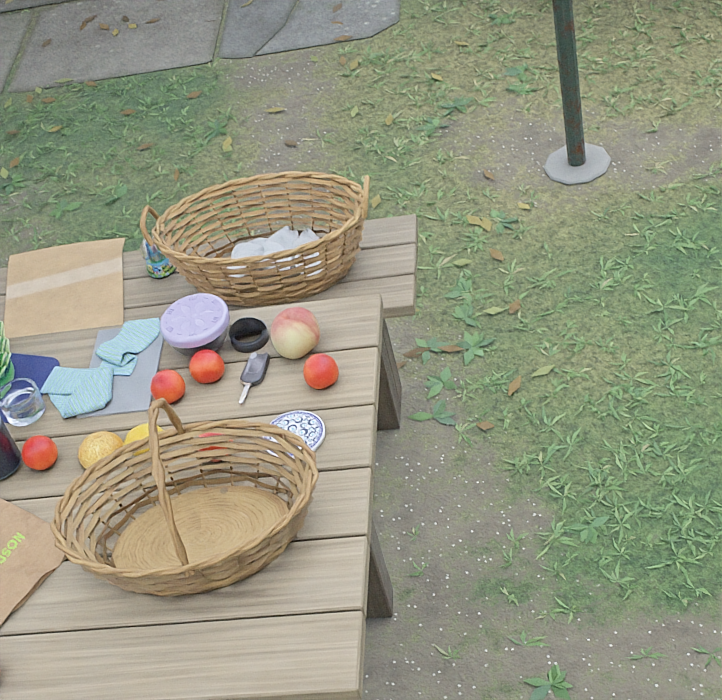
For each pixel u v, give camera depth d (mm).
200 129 4164
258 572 1975
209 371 2237
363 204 2700
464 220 3600
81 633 1970
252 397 2224
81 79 4521
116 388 2305
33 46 4746
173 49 4519
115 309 2937
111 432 2208
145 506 2111
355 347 2254
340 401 2173
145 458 2058
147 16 4710
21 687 1928
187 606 1961
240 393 2236
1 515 2148
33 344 2439
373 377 2194
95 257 3078
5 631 2003
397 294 2778
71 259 3093
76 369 2358
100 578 1959
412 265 2829
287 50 4365
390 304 2762
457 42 4174
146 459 2069
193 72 4394
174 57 4482
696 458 2894
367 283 2821
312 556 1973
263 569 1976
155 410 1882
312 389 2206
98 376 2304
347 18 4410
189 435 2052
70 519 2001
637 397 3054
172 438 2053
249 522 2031
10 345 2451
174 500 2093
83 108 4398
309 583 1941
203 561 1865
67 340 2425
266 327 2300
